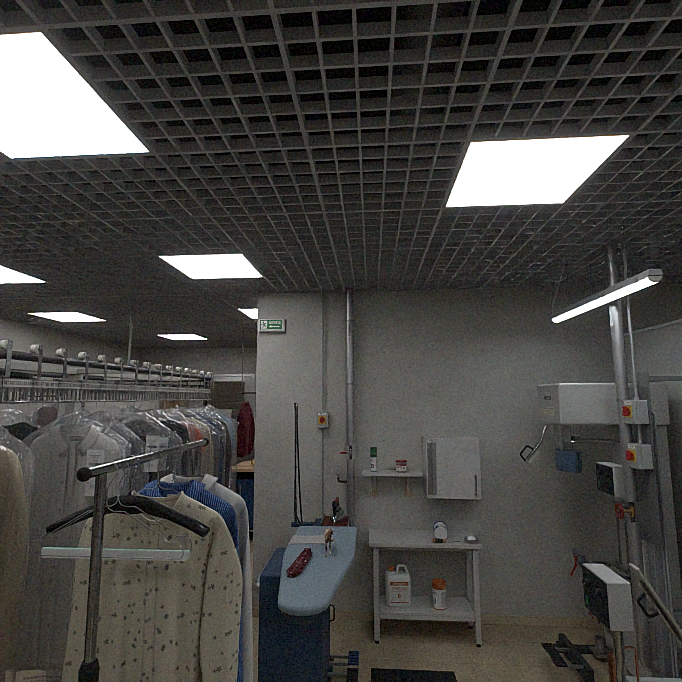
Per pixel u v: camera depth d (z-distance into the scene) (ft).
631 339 8.570
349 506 11.973
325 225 8.117
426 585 11.872
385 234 8.690
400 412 12.489
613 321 8.922
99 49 3.984
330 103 4.850
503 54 4.072
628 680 7.256
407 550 12.018
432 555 11.955
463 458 11.455
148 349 27.444
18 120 4.980
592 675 8.939
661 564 8.127
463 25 3.781
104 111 4.829
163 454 4.454
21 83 4.395
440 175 6.365
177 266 10.521
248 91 4.578
